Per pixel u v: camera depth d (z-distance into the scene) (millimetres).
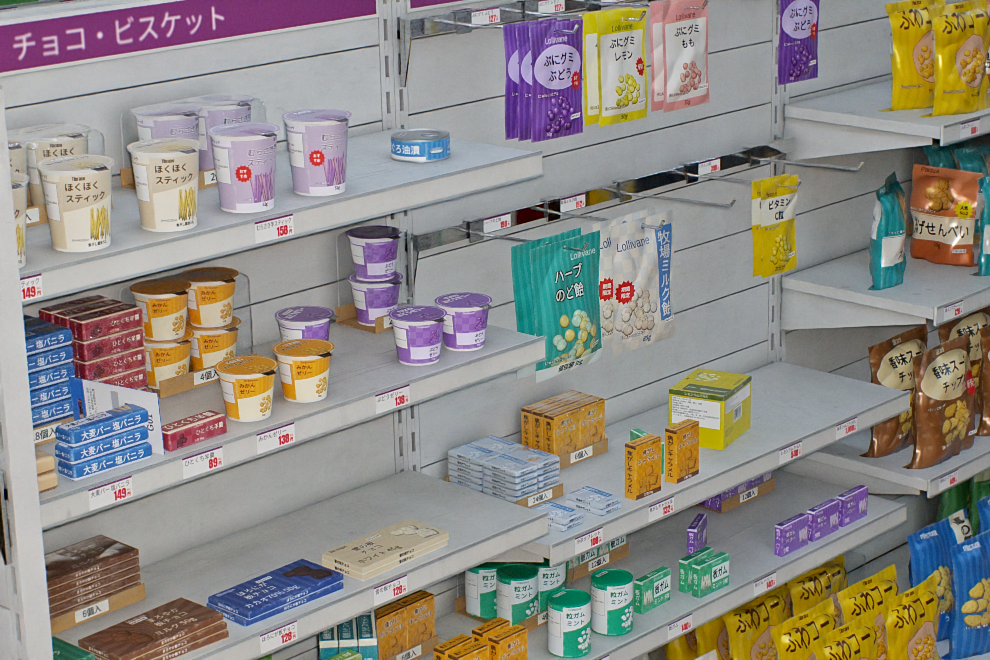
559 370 2943
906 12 3470
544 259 2887
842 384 3559
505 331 2839
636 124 3303
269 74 2738
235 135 2408
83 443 2306
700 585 3205
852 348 3871
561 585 3147
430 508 2903
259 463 2846
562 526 2943
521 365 2781
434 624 3041
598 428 3235
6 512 2057
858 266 3713
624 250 3000
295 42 2761
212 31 2653
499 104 3066
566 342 2924
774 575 3310
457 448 3102
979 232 3639
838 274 3664
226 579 2678
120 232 2358
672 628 3135
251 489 2844
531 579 3091
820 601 3556
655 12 2998
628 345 3043
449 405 3102
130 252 2278
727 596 3226
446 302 2753
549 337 2905
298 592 2587
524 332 2926
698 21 3033
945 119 3430
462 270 3071
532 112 2811
